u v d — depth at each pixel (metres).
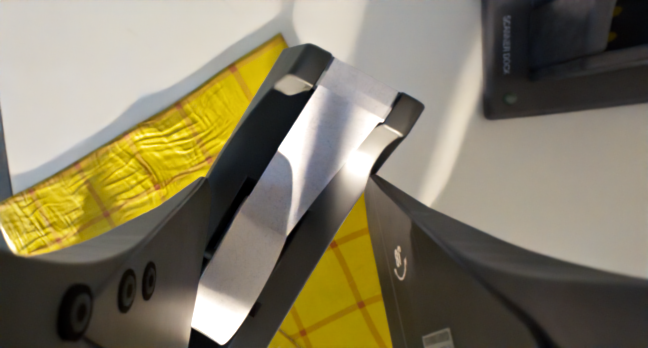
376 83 0.114
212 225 0.162
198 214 0.135
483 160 0.313
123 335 0.080
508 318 0.059
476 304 0.068
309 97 0.125
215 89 0.347
